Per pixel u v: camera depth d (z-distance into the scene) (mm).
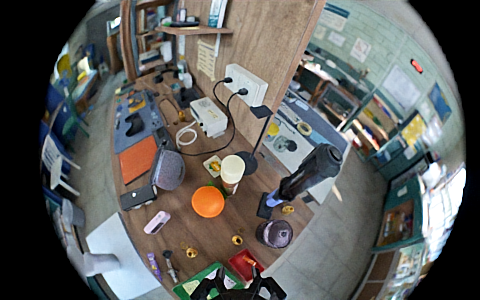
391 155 1652
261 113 298
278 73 321
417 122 871
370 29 904
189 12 435
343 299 523
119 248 252
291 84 2296
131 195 307
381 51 1013
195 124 583
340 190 1467
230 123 637
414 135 987
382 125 1646
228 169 285
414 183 897
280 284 725
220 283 126
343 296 558
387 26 575
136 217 291
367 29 951
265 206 401
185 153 482
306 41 238
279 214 436
